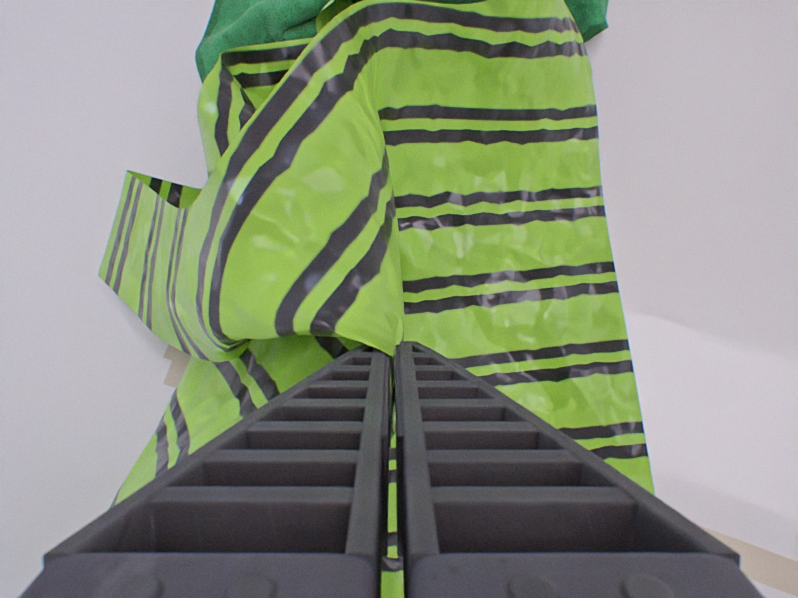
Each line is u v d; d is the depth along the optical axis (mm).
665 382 268
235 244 156
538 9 228
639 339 273
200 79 310
